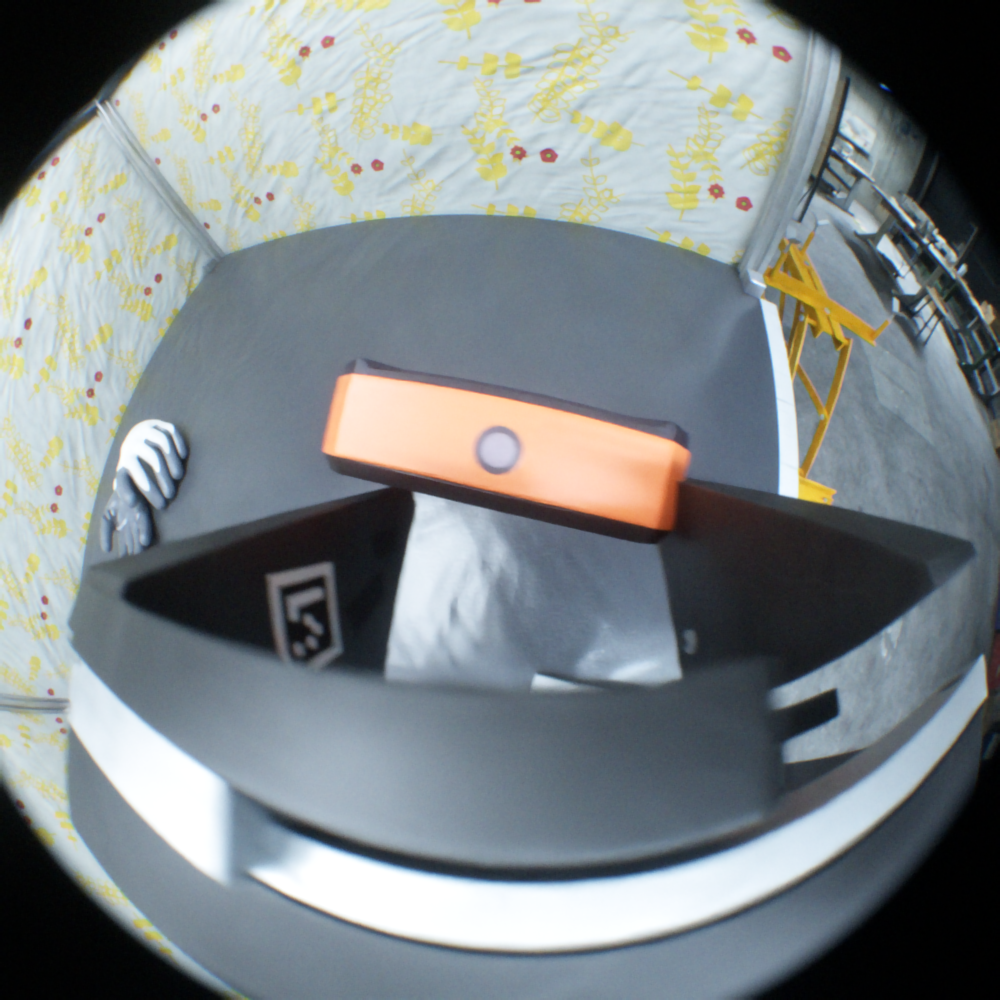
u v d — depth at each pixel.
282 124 0.239
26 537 0.216
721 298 0.339
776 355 0.313
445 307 0.375
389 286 0.401
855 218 1.416
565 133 0.257
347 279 0.420
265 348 0.408
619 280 0.360
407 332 0.372
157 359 0.485
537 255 0.385
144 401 0.453
